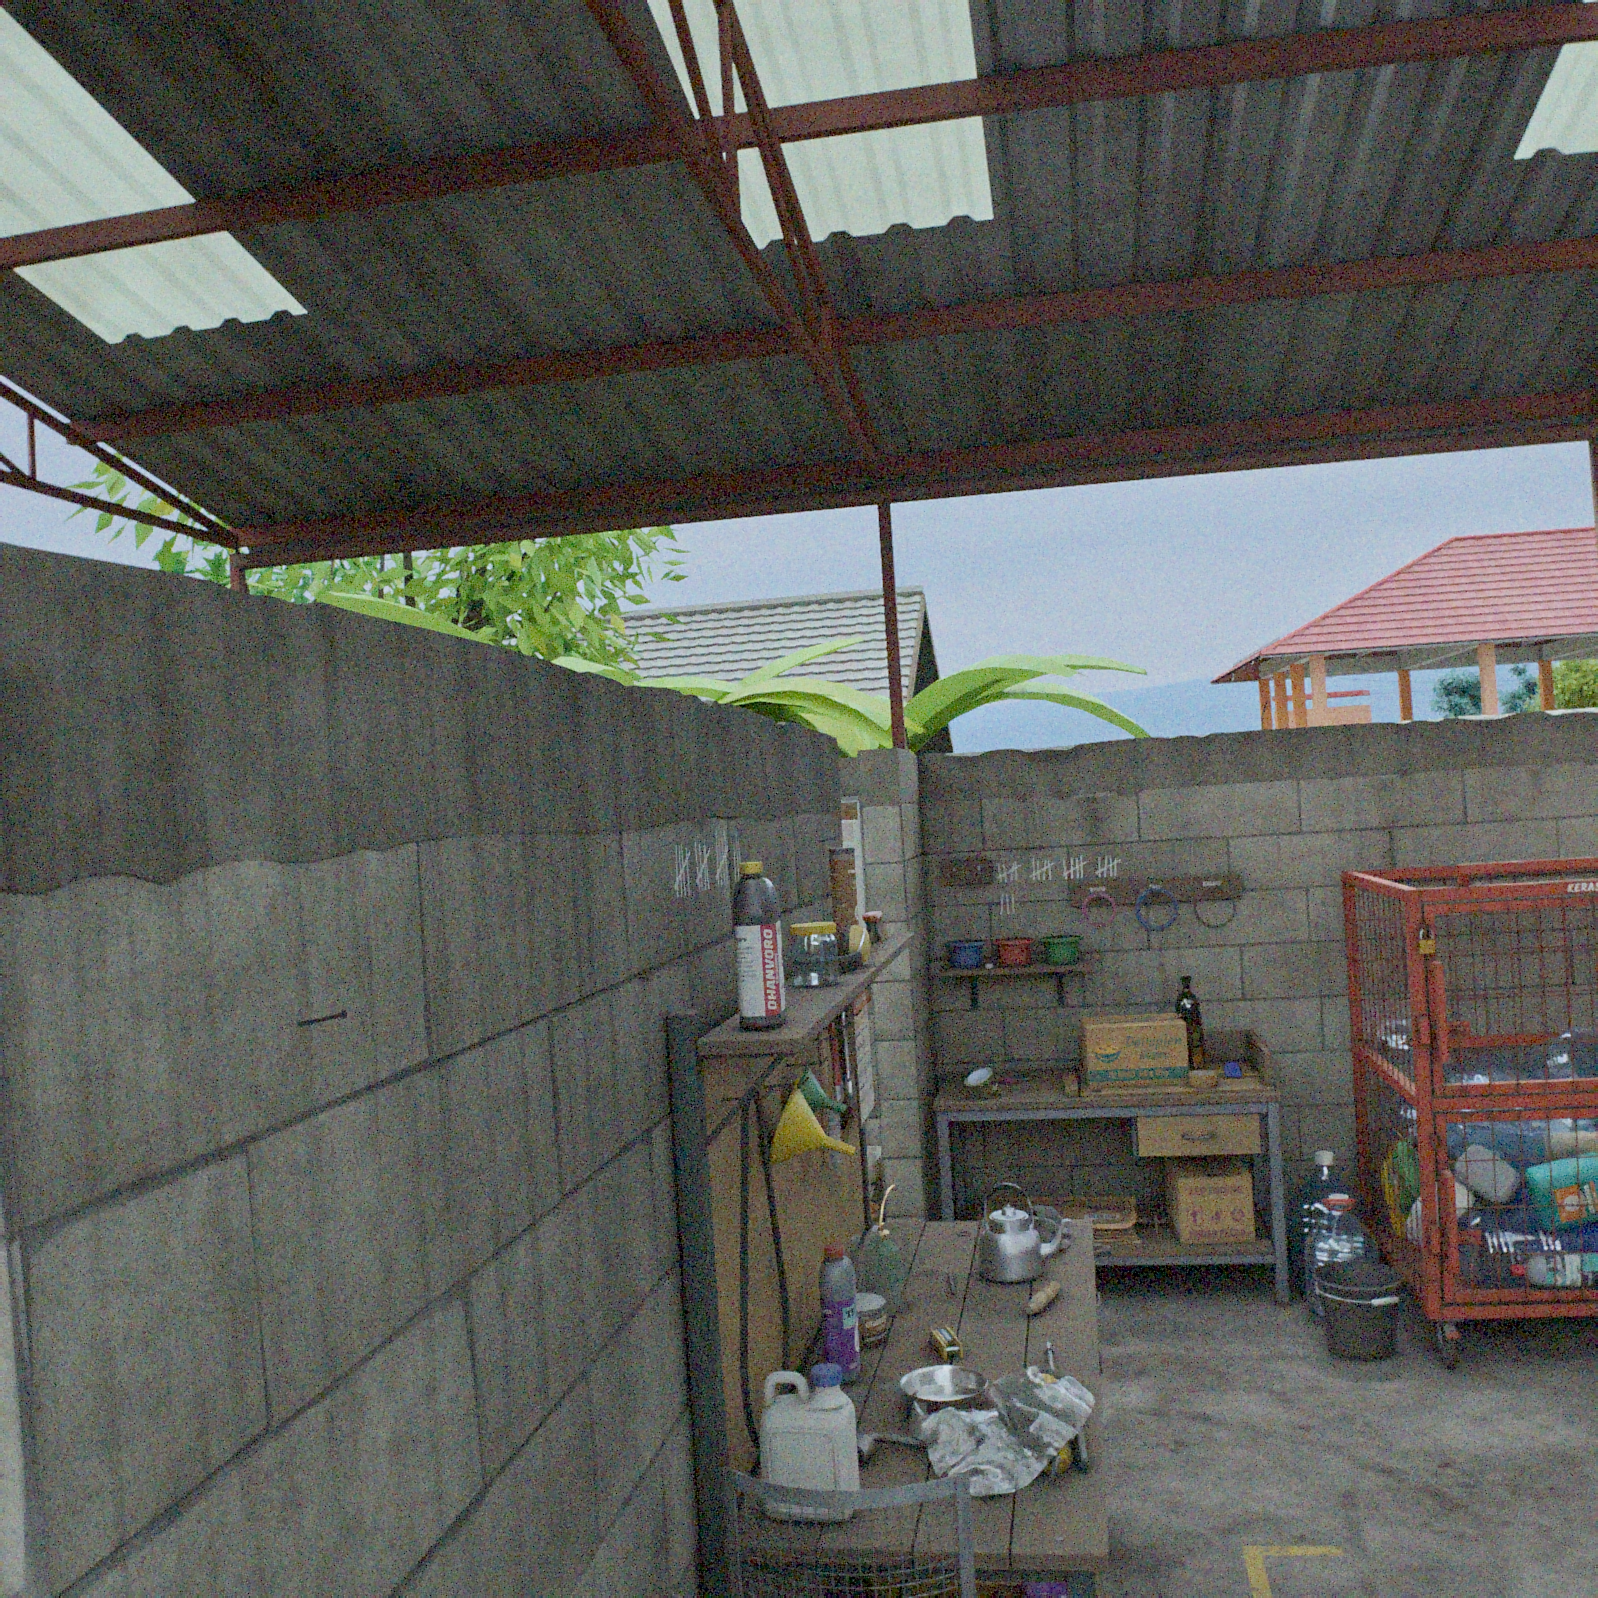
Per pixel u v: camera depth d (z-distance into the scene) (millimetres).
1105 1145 5718
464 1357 1348
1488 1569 3213
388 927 1257
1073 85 3692
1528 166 4158
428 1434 1264
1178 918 5665
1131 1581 3296
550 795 1676
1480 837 5459
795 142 4008
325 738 1169
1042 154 4072
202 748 998
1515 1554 3266
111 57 3556
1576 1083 4284
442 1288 1315
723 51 3293
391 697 1291
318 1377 1093
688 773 2295
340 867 1181
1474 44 3510
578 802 1767
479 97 3772
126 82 3683
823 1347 2608
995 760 5794
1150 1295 5207
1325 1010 5564
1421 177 4204
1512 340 5187
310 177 4079
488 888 1483
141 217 4186
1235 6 3529
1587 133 3981
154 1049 924
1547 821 5414
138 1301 888
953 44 3623
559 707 1722
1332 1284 4487
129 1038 900
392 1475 1193
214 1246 972
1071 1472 2189
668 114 2687
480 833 1472
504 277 4628
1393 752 5516
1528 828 5427
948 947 5831
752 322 4994
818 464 6065
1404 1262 4784
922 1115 5254
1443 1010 4276
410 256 4532
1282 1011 5593
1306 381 5442
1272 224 4465
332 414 5570
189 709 985
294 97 3763
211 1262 967
